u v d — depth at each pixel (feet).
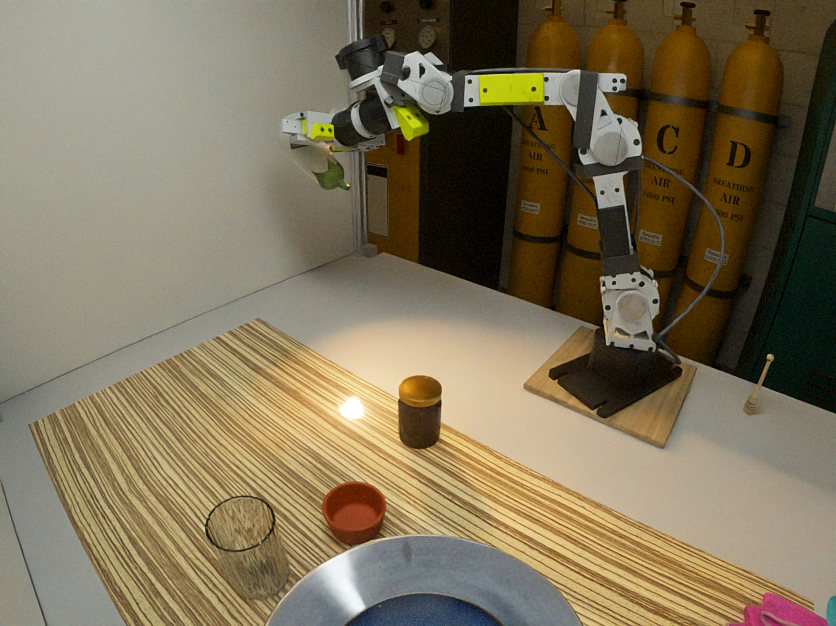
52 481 1.679
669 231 5.799
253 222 3.152
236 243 3.097
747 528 1.546
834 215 3.456
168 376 2.421
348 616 1.205
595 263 6.652
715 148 5.117
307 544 1.576
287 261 3.492
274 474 1.869
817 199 3.514
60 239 2.167
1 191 1.848
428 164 6.223
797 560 1.380
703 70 4.844
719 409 2.220
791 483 1.717
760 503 1.647
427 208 6.503
